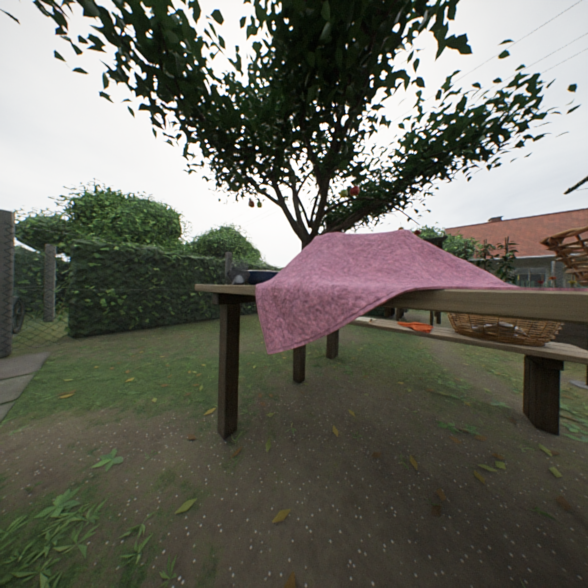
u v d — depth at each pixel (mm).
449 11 1050
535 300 165
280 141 1751
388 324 1290
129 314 2349
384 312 3974
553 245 326
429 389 1132
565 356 741
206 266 3159
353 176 1229
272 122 1636
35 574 389
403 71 1156
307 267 413
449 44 967
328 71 1349
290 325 373
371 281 349
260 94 1912
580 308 150
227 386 739
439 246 3342
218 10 984
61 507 500
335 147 1678
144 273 2421
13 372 1235
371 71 1276
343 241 437
